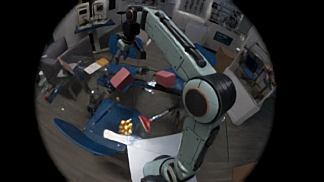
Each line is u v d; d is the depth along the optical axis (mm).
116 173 931
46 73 958
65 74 696
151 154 576
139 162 538
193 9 3215
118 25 3397
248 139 1351
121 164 1001
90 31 2187
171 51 165
